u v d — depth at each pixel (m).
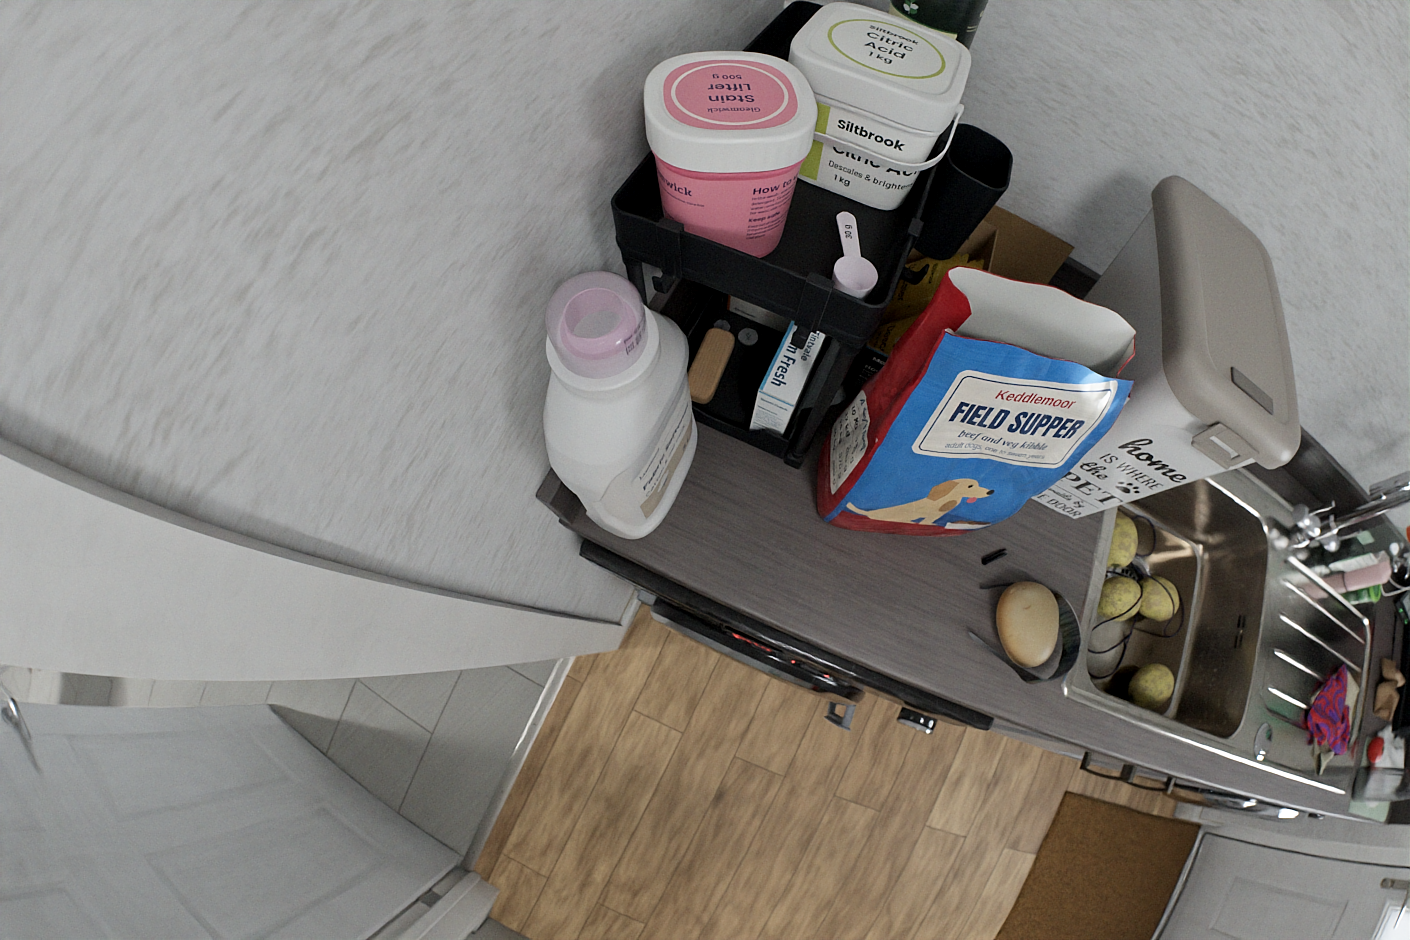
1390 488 0.333
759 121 0.275
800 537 0.605
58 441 0.087
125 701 1.204
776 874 1.220
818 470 0.607
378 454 0.269
